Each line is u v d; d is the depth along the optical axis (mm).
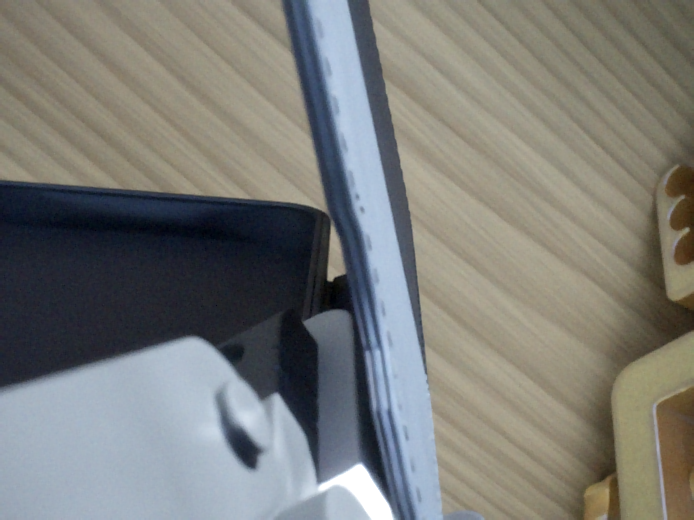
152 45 292
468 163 334
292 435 106
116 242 250
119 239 252
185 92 297
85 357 196
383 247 129
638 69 357
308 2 94
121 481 62
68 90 284
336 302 228
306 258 249
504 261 342
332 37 111
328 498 90
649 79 360
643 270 364
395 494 107
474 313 339
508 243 342
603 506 346
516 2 337
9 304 215
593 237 355
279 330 118
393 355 112
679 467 330
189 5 296
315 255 223
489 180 338
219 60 300
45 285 225
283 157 310
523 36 339
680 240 349
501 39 336
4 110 278
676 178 362
